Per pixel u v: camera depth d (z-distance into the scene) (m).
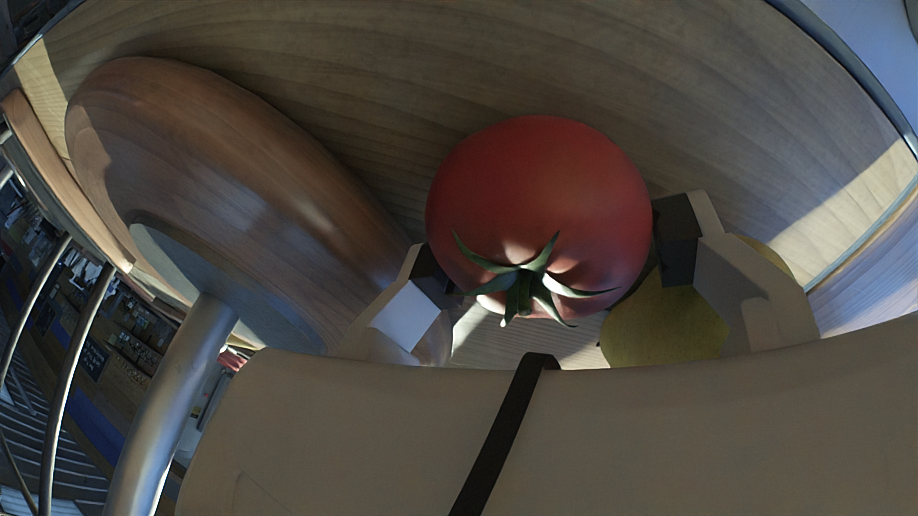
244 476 0.059
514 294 0.076
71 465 1.102
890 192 0.050
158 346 2.640
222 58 0.081
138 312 2.571
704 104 0.065
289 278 0.124
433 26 0.069
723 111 0.065
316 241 0.095
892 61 0.060
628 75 0.067
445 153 0.100
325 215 0.094
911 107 0.066
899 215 0.053
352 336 0.084
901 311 0.082
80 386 1.929
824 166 0.061
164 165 0.082
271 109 0.090
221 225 0.104
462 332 0.206
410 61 0.077
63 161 0.175
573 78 0.072
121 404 2.069
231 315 0.176
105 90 0.058
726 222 0.091
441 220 0.068
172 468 1.901
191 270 0.143
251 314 0.170
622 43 0.061
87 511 0.806
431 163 0.104
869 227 0.065
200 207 0.097
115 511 0.068
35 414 1.075
